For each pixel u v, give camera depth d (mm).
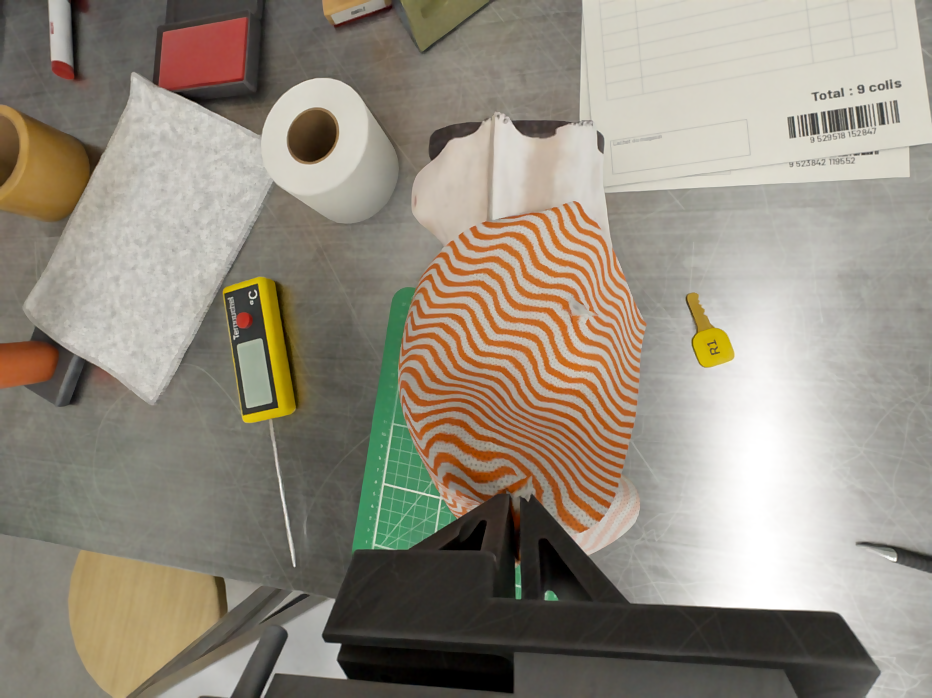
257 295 321
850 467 242
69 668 1454
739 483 255
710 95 271
